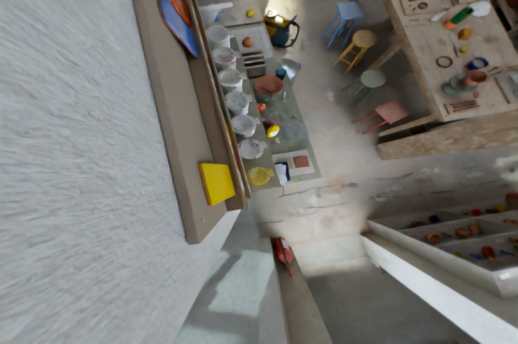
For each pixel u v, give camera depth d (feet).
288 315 3.301
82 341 0.217
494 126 3.365
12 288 0.175
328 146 6.668
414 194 6.439
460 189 6.462
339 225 6.300
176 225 0.500
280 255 4.973
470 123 3.710
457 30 4.524
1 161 0.193
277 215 6.345
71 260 0.230
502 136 3.298
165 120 0.577
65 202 0.242
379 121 6.793
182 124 0.667
